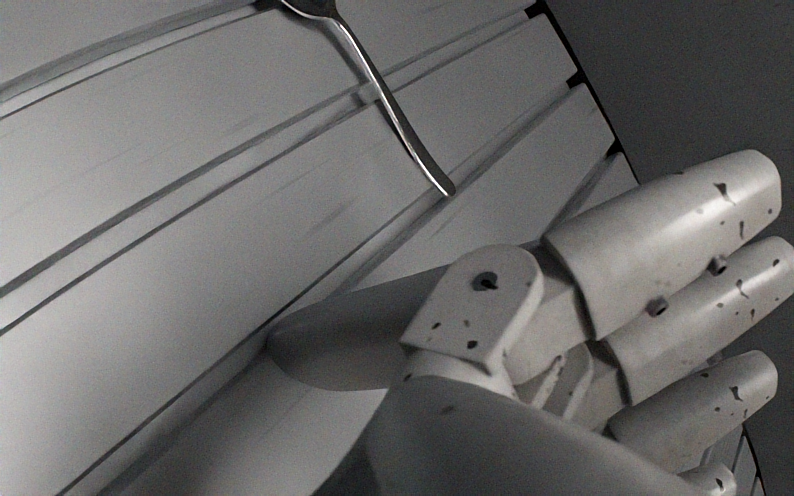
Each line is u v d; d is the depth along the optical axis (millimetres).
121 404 157
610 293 63
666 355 76
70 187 163
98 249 176
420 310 67
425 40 286
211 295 184
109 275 165
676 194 64
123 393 159
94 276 162
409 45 277
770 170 63
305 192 218
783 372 398
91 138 170
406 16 282
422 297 139
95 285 161
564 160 341
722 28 320
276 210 208
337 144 233
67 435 145
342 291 219
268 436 184
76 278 169
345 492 53
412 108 267
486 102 305
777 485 448
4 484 129
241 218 198
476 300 64
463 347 60
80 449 146
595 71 386
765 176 63
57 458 141
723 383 86
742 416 87
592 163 363
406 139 253
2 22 156
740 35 315
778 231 359
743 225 64
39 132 159
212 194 194
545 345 66
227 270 190
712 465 97
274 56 224
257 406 185
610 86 385
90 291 160
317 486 190
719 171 64
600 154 373
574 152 351
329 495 53
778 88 314
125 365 161
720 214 62
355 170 236
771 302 77
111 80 178
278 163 213
